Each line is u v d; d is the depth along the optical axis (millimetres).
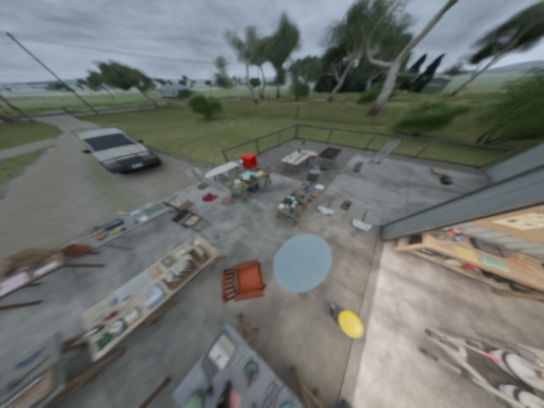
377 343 1801
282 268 1982
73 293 2333
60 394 1351
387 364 1665
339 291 2265
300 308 2104
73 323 2030
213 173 4440
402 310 2057
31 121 17026
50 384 1215
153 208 3063
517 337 1814
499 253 1926
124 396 1534
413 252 2597
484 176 4879
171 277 1730
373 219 3451
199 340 1861
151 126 12936
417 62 38452
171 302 2202
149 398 1369
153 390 1560
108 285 2417
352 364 1671
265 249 2882
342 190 4429
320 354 1739
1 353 1811
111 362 1728
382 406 1449
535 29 20543
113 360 1741
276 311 2083
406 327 1913
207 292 2298
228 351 1280
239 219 3557
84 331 1959
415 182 4686
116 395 1540
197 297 2246
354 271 2502
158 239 3138
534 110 5168
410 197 4079
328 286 2325
